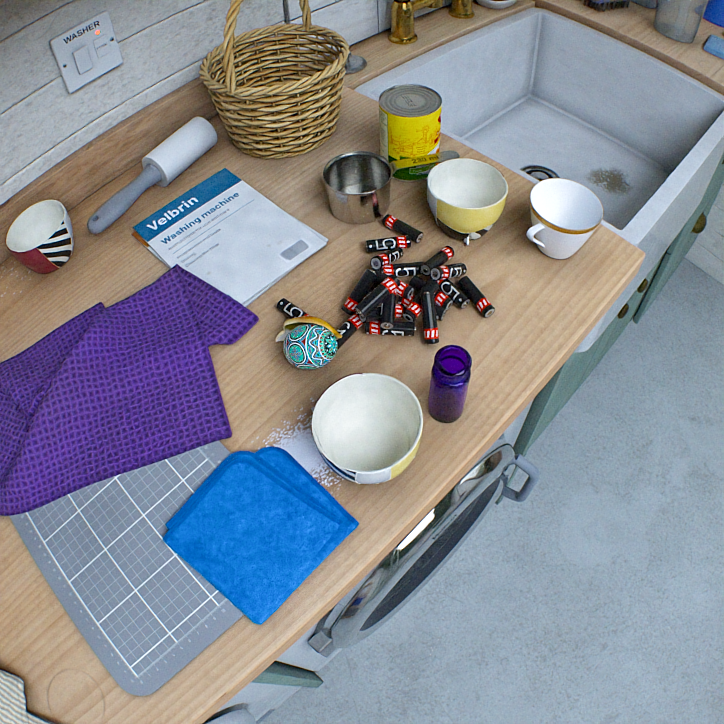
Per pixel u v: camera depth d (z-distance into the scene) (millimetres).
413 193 696
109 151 713
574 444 1496
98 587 451
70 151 685
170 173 704
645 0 1052
